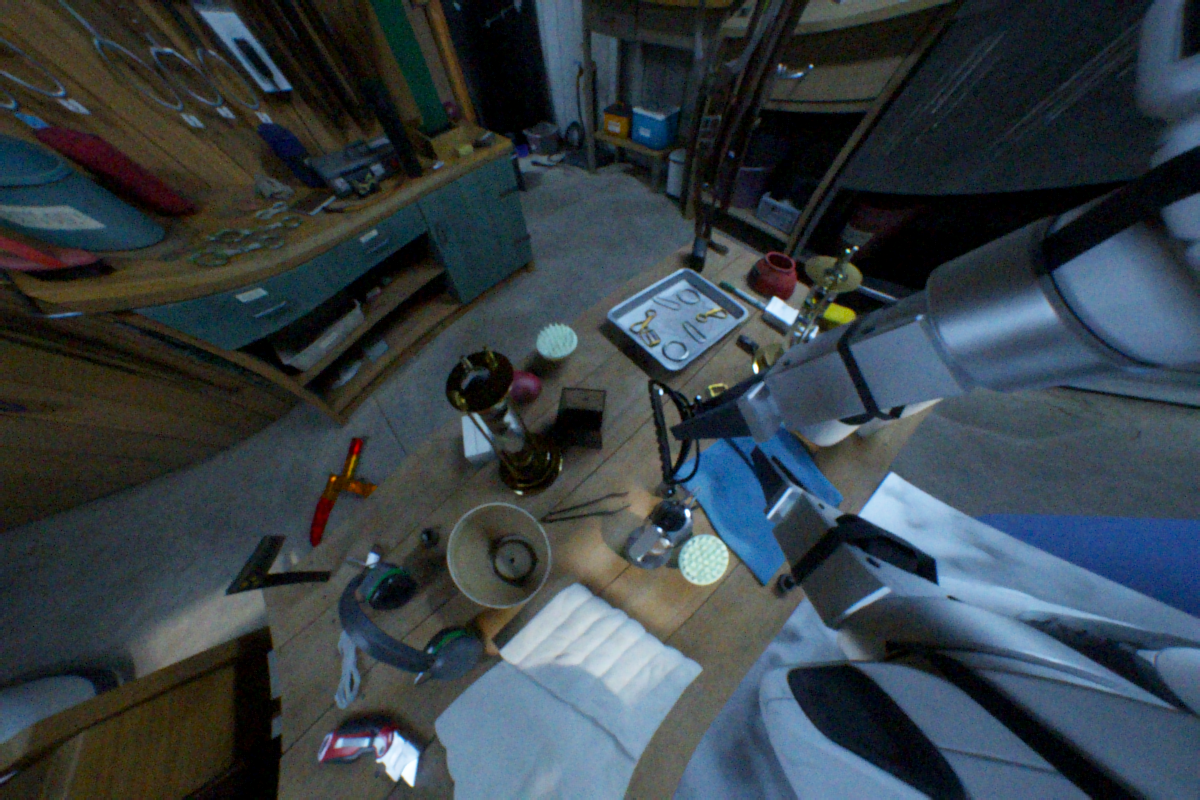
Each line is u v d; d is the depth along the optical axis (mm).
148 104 1120
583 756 426
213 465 1680
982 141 1197
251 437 1749
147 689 587
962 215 1662
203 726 602
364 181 1131
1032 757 104
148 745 572
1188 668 385
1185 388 1351
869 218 1486
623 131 2281
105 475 1582
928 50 1247
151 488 1644
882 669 119
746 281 826
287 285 1092
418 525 625
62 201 961
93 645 1349
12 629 1415
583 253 2102
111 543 1528
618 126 2279
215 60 1131
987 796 102
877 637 137
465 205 1377
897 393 140
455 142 1267
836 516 206
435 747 456
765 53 298
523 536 591
